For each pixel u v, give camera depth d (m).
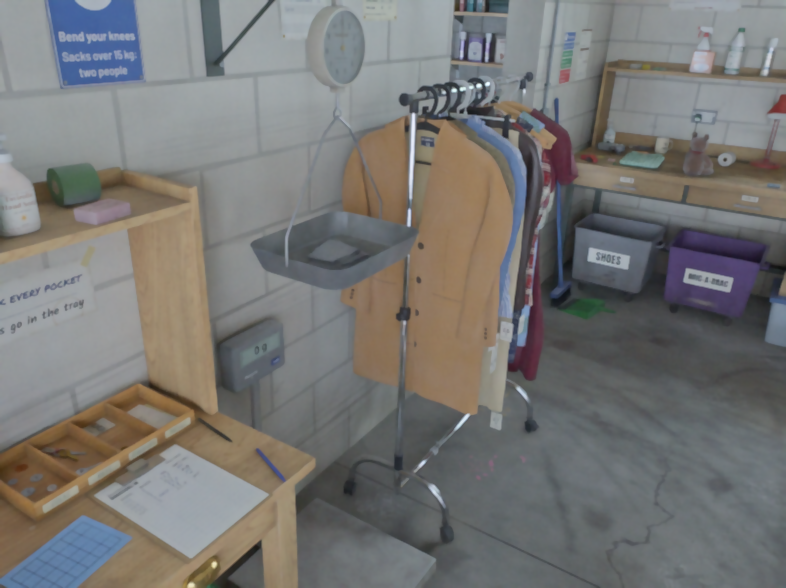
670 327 4.010
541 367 3.509
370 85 2.282
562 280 4.232
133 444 1.465
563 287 4.240
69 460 1.467
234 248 1.913
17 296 1.398
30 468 1.440
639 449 2.885
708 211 4.505
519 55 3.552
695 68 4.122
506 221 1.875
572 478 2.690
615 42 4.474
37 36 1.306
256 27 1.778
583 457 2.818
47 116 1.361
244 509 1.347
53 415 1.546
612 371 3.497
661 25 4.293
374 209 2.124
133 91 1.513
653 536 2.414
